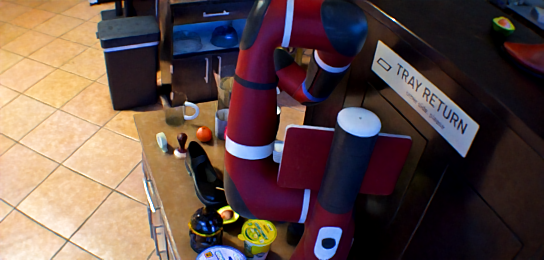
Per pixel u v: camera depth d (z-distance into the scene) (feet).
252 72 2.761
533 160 2.208
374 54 3.516
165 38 9.835
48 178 8.207
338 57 2.895
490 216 2.585
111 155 8.982
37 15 14.304
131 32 9.193
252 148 2.983
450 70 2.751
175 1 8.860
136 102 10.323
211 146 5.266
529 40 3.366
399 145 2.738
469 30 3.274
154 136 5.303
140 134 5.305
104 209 7.792
